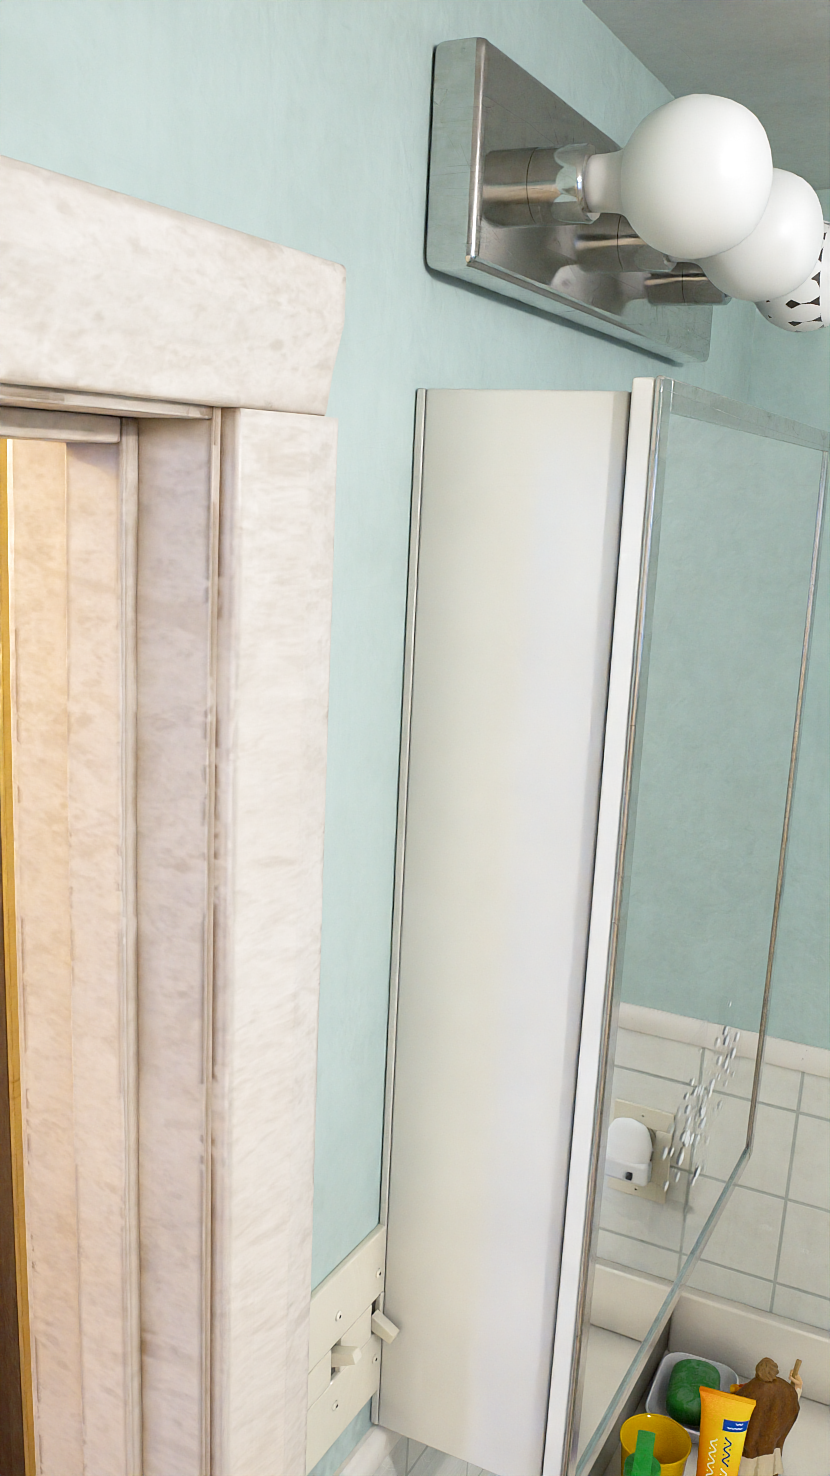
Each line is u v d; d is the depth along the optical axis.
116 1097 0.561
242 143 0.482
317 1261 0.668
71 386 0.408
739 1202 1.403
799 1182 1.366
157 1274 0.583
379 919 0.679
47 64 0.389
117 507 0.506
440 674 0.653
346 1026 0.662
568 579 0.612
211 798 0.525
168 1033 0.554
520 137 0.636
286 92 0.503
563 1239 0.675
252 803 0.533
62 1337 0.623
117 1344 0.588
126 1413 0.594
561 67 0.742
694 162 0.591
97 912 0.547
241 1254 0.576
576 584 0.610
